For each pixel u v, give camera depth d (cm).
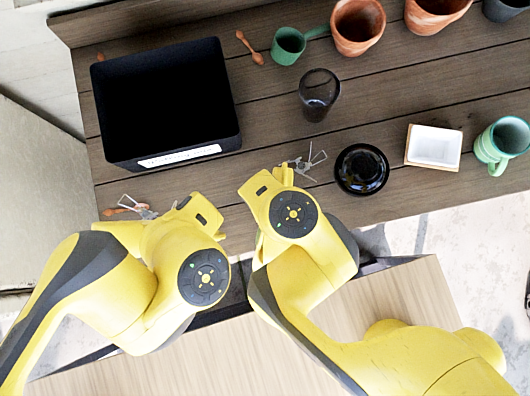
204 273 52.0
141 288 52.9
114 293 50.7
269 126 109.0
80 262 48.8
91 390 113.2
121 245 53.8
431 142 104.2
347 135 107.9
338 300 113.4
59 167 147.2
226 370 112.4
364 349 52.7
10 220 113.2
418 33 109.1
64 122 165.8
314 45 111.2
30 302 49.1
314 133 108.3
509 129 100.8
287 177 81.9
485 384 44.5
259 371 112.0
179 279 50.6
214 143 96.5
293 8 112.7
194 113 106.8
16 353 45.8
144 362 113.5
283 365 112.0
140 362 113.6
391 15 111.3
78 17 103.0
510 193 104.5
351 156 97.9
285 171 80.1
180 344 113.7
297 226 60.9
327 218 66.1
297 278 63.9
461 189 105.1
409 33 110.5
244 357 112.6
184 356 113.3
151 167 106.2
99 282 49.7
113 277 50.7
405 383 47.9
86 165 170.1
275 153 108.1
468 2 97.8
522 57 108.5
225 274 53.6
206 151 102.1
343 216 105.5
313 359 57.9
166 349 113.7
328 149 107.7
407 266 113.7
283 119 109.1
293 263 64.9
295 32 107.2
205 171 108.3
